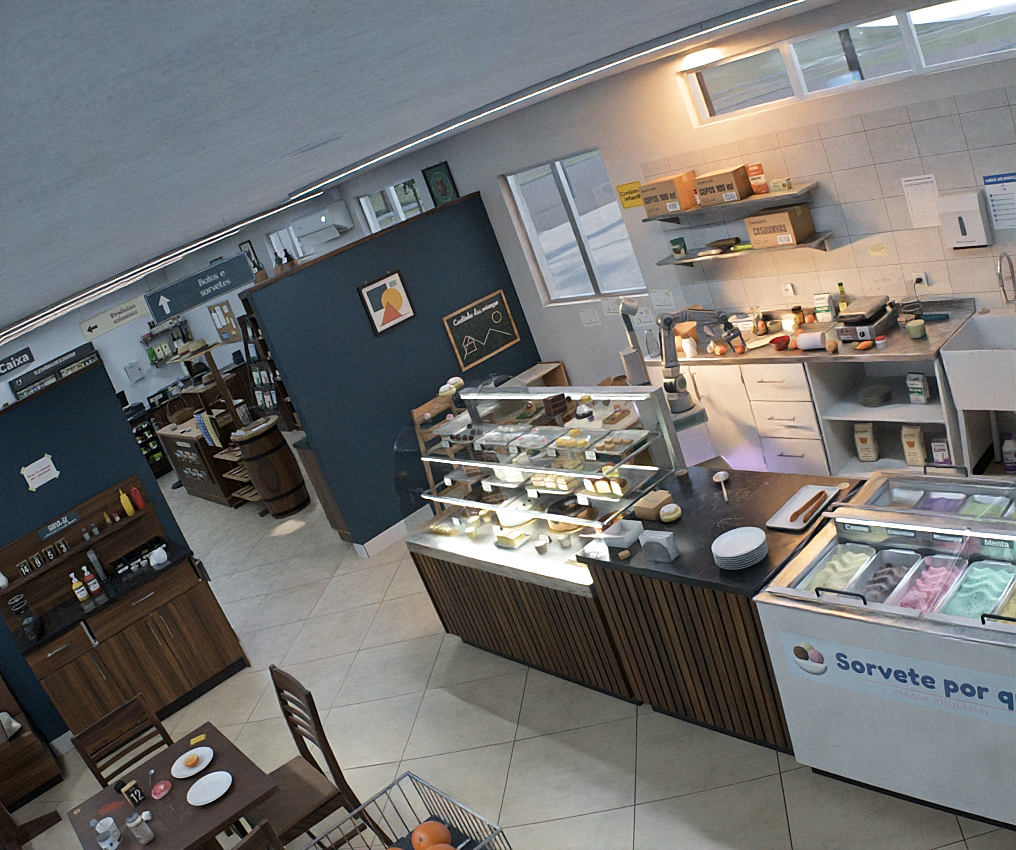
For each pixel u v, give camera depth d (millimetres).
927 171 4464
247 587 7196
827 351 4865
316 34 964
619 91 5809
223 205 3872
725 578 3117
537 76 3271
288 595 6748
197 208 3273
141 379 14066
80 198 1468
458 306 7319
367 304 6806
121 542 5701
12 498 5256
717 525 3501
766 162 5240
